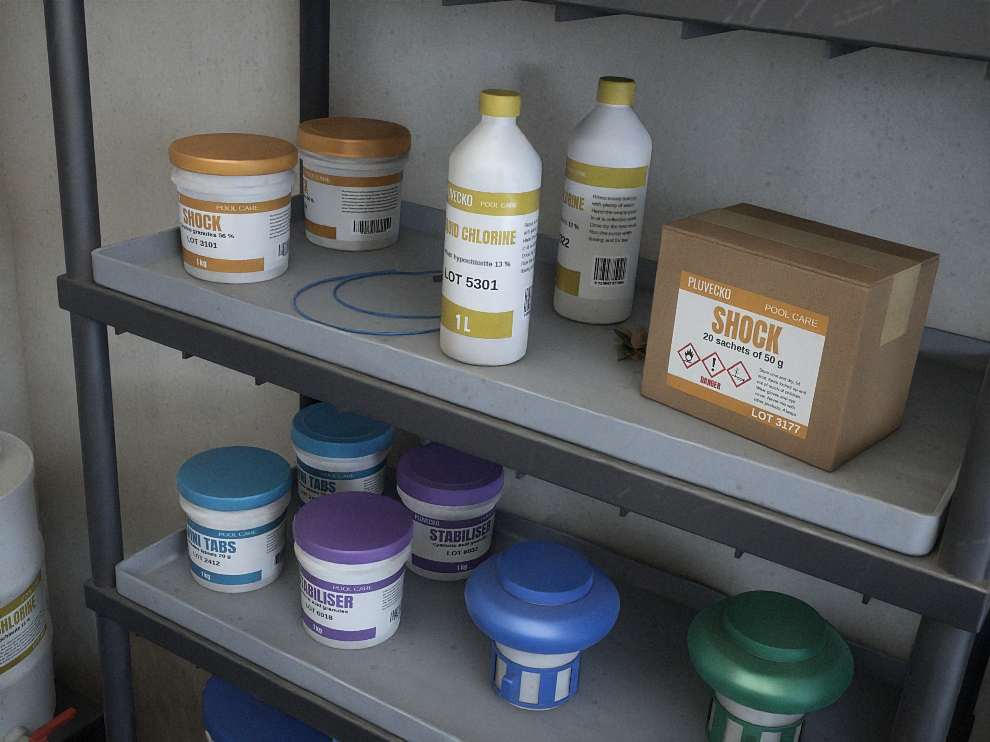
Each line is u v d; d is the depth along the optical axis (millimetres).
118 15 1659
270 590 1377
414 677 1246
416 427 1011
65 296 1223
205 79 1606
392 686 1230
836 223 1192
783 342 908
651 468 901
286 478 1355
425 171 1452
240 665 1257
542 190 1369
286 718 1454
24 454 1785
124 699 1438
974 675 1211
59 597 2230
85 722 1897
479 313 1037
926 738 841
